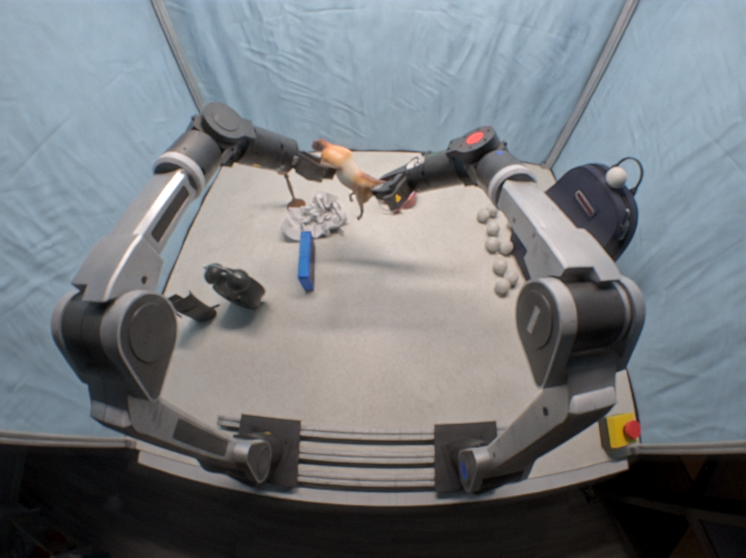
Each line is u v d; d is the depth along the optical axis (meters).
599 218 0.415
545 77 0.598
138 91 0.443
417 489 0.438
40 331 0.284
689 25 0.248
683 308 0.387
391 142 0.857
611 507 0.804
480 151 0.301
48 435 0.258
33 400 0.256
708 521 0.399
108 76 0.348
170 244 0.644
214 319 0.593
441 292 0.632
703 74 0.264
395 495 0.435
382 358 0.559
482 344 0.573
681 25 0.264
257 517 0.978
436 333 0.585
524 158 0.874
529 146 0.825
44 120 0.246
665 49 0.322
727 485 0.437
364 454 0.452
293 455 0.442
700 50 0.250
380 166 0.846
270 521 0.974
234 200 0.779
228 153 0.280
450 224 0.731
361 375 0.542
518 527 0.954
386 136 0.834
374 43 0.567
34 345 0.272
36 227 0.273
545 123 0.735
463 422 0.496
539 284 0.176
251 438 0.360
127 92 0.412
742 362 0.252
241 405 0.505
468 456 0.322
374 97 0.712
